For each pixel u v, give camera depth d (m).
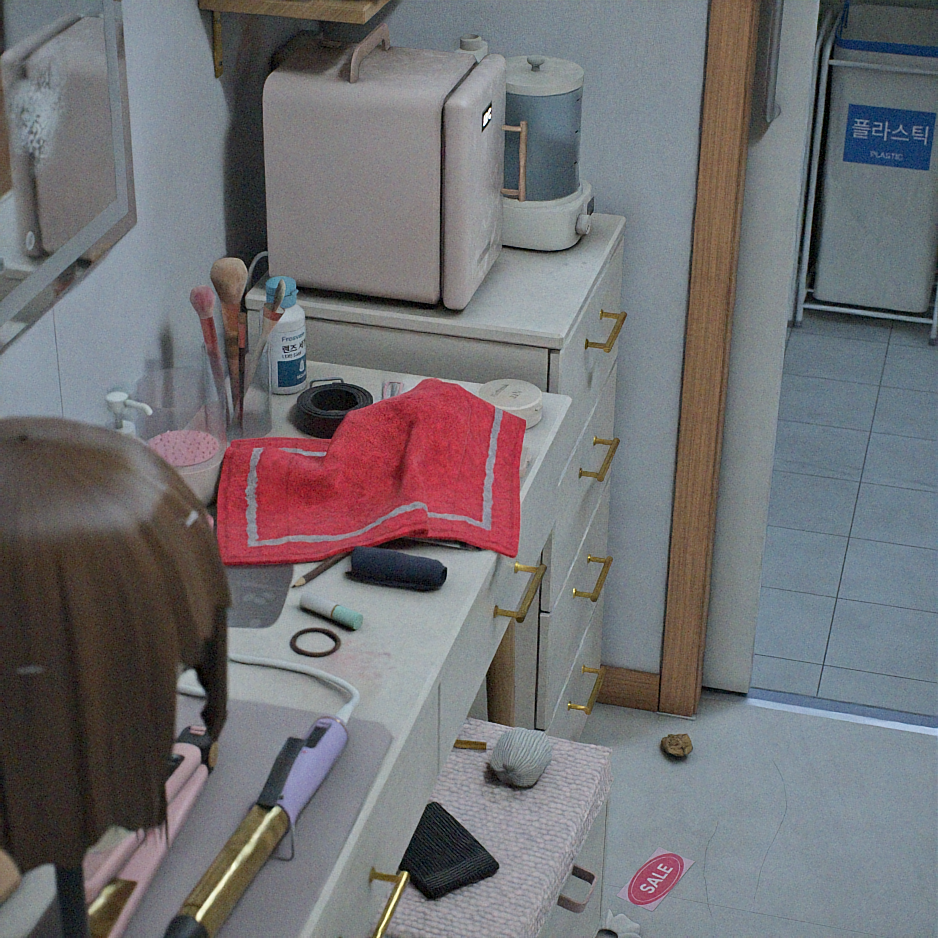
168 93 2.218
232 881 1.519
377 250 2.356
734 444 2.880
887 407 3.932
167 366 2.327
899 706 3.076
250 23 2.431
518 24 2.610
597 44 2.595
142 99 2.151
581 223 2.535
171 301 2.311
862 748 2.984
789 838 2.803
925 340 4.197
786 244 2.717
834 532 3.520
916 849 2.787
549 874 2.052
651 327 2.764
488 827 2.113
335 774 1.716
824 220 4.149
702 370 2.762
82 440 1.199
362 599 1.958
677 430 2.828
